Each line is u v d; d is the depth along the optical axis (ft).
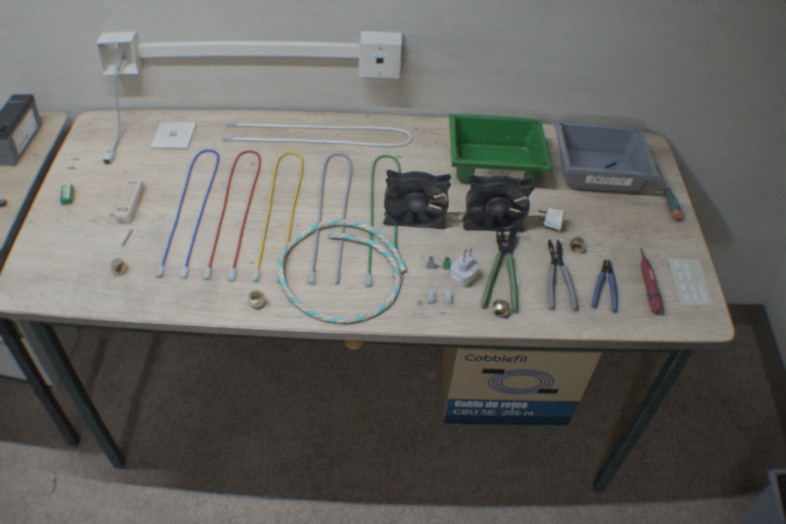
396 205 4.402
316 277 4.193
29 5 4.488
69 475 5.698
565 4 4.576
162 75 5.026
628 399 6.548
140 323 3.933
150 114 5.178
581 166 4.974
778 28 4.558
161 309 3.975
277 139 4.992
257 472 5.896
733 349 6.979
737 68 4.860
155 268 4.175
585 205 4.721
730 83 4.967
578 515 5.755
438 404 6.445
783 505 5.182
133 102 5.202
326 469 5.959
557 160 5.017
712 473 6.023
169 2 4.569
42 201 4.517
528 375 5.722
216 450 6.006
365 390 6.507
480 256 4.366
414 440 6.190
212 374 6.522
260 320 3.966
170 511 5.585
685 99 5.109
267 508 5.682
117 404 6.227
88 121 5.111
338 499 5.780
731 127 5.278
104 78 5.023
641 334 4.023
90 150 4.882
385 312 4.048
